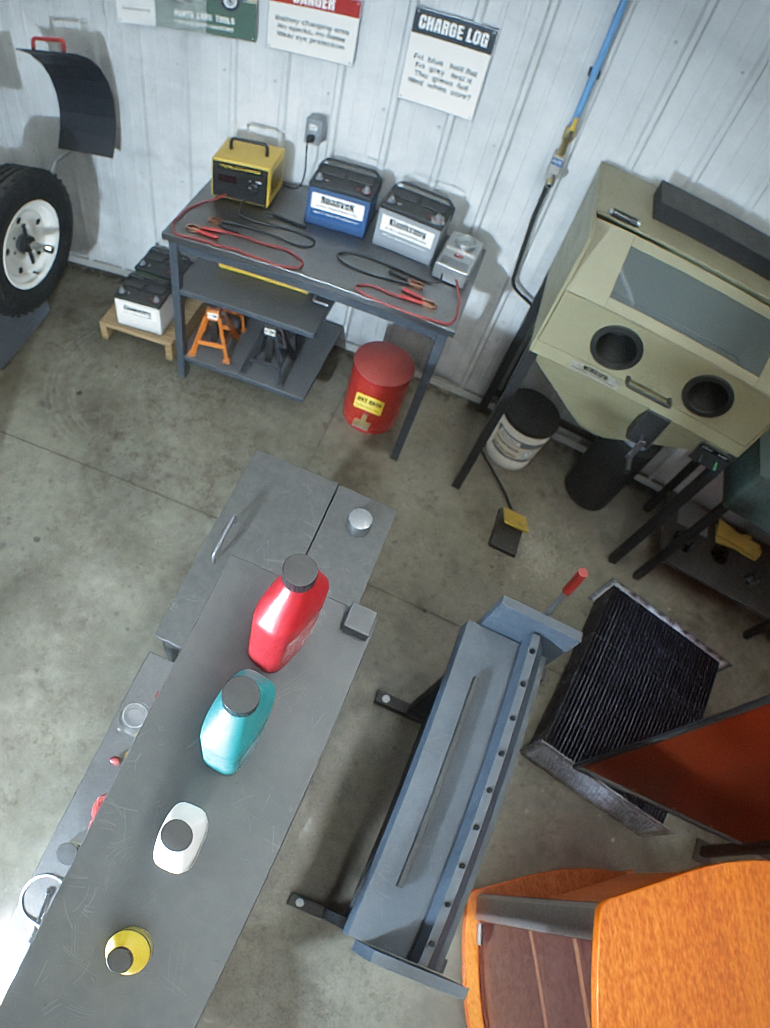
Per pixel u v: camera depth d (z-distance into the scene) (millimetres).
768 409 1736
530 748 2452
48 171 2437
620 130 1686
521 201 2123
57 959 744
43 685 2638
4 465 3013
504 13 1529
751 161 1517
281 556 1811
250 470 1909
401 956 1460
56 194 2534
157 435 3071
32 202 2432
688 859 2377
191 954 750
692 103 1476
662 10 1286
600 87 1590
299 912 2339
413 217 2148
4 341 3125
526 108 1789
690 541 2642
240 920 766
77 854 791
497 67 1706
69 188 3033
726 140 1512
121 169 2803
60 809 2465
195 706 860
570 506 2972
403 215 2162
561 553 2879
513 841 2426
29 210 2504
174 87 2286
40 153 2862
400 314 2230
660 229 1660
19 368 3231
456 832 1565
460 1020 2185
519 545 2889
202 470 3002
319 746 843
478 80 1762
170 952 751
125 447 3046
